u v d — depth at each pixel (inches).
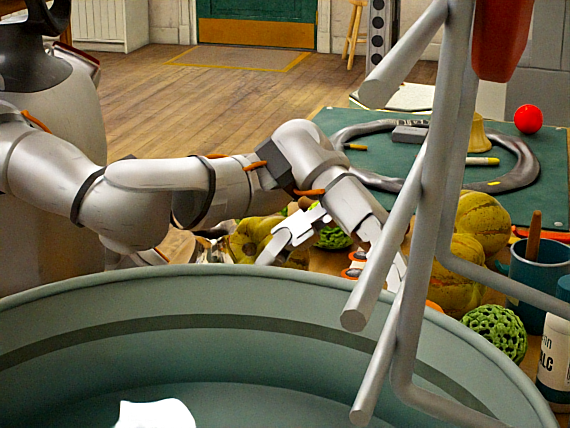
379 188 50.71
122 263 49.09
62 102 36.65
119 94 204.87
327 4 239.98
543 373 30.69
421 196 13.43
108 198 29.02
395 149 57.89
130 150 166.66
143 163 30.16
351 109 66.66
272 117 186.55
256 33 249.64
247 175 31.90
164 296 28.61
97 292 27.88
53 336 27.47
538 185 51.82
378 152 57.30
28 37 36.19
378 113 65.70
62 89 37.07
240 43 252.16
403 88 168.98
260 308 28.72
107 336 28.41
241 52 245.33
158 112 190.48
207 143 170.32
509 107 113.03
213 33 253.35
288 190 32.74
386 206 48.73
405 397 14.81
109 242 30.21
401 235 11.77
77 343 27.99
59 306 27.37
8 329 26.40
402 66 8.77
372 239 29.68
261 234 37.74
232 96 202.37
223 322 29.00
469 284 35.32
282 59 236.99
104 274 27.78
